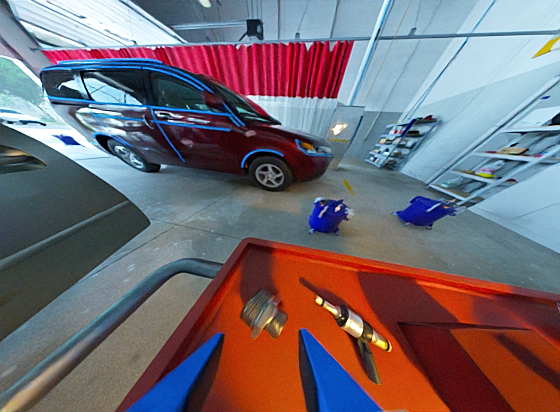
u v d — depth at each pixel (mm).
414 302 132
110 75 1326
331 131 2888
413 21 3496
